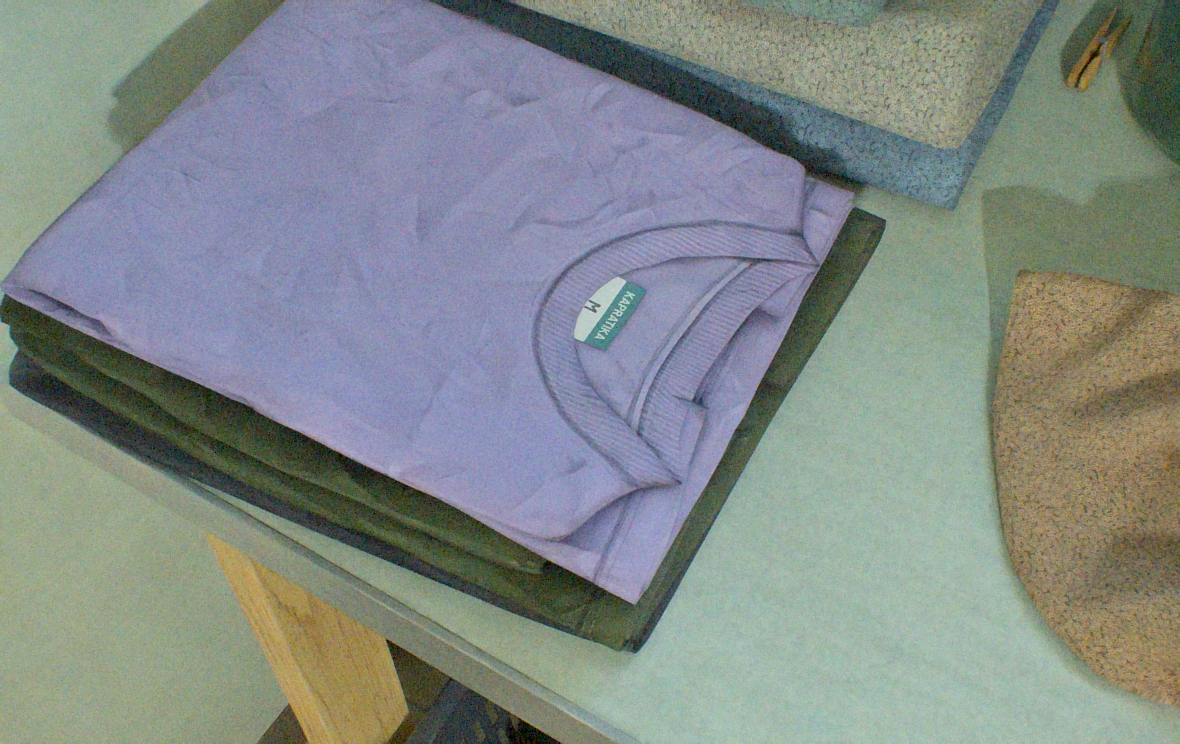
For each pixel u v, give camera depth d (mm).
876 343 675
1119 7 830
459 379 597
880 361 668
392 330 611
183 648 1198
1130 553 594
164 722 1224
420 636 594
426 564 595
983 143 753
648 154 676
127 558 1064
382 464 565
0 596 950
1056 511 607
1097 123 768
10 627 975
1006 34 707
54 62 787
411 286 627
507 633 583
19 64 766
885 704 560
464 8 780
